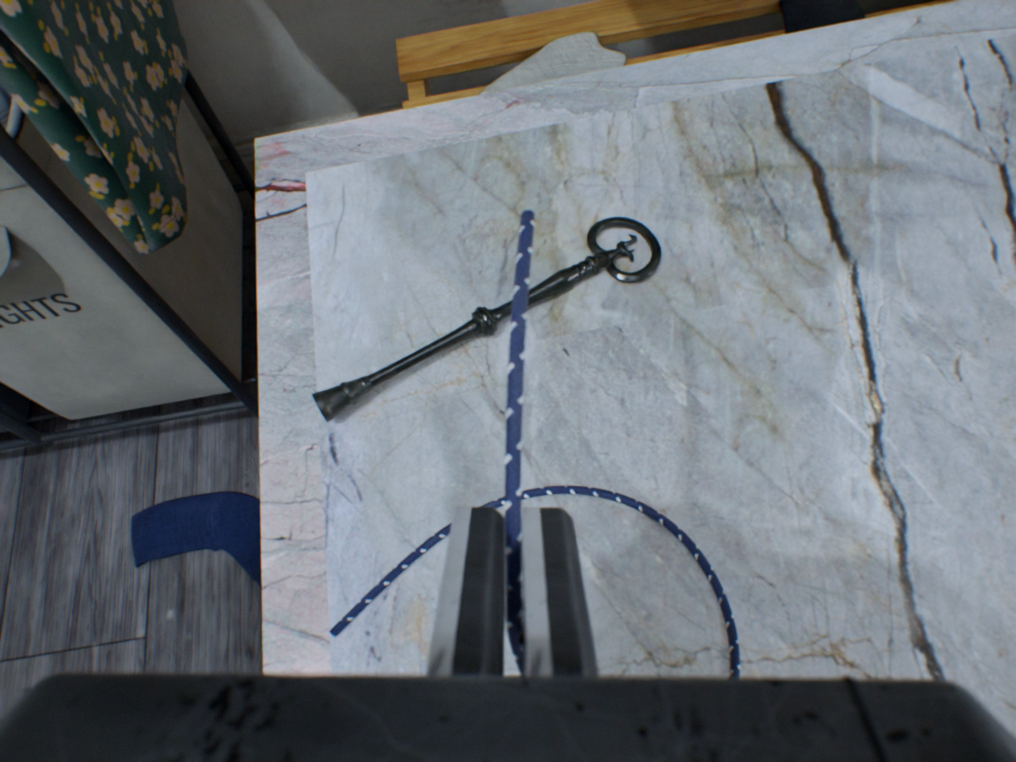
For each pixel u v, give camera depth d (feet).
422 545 0.844
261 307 1.013
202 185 3.235
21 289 2.489
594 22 2.573
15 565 3.433
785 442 0.860
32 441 3.267
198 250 3.055
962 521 0.805
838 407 0.871
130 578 3.352
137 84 1.788
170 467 3.557
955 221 0.956
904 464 0.836
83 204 2.282
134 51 1.787
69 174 2.230
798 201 0.993
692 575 0.810
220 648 3.184
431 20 3.341
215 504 3.436
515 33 2.590
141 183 1.621
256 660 3.148
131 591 3.326
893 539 0.804
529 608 0.356
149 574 3.353
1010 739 0.249
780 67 1.094
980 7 1.102
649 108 1.084
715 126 1.058
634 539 0.832
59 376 2.989
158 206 1.684
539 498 0.863
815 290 0.936
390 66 3.522
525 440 0.893
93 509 3.508
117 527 3.459
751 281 0.951
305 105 3.650
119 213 1.695
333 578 0.849
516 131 1.095
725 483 0.848
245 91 3.533
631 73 1.118
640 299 0.956
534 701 0.246
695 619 0.791
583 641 0.334
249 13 3.193
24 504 3.555
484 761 0.226
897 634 0.766
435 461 0.894
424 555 0.849
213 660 3.166
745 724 0.238
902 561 0.794
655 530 0.834
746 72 1.096
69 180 2.225
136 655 3.208
